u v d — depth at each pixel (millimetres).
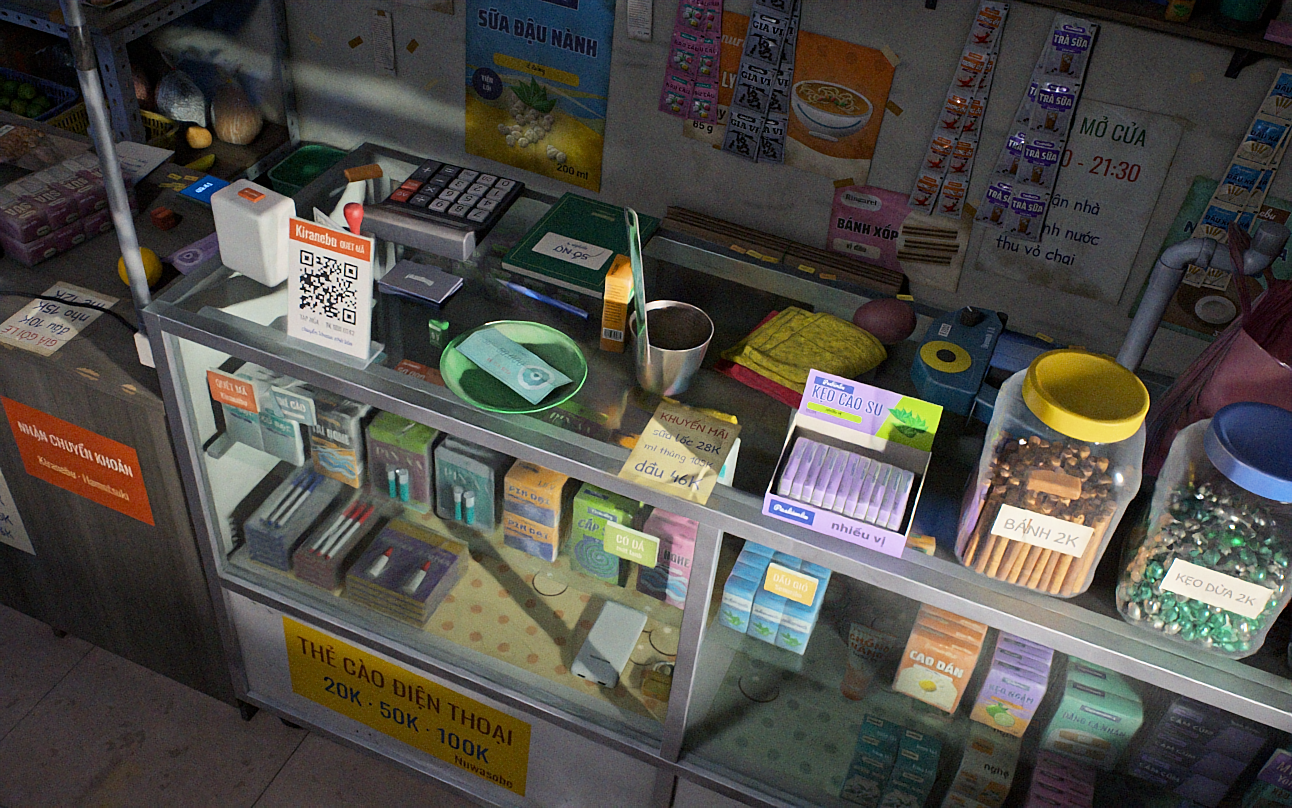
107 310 1670
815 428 1289
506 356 1377
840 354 1417
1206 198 2250
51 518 1861
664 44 2505
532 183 2860
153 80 3153
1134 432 1087
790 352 1415
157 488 1682
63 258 1765
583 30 2560
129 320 1665
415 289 1479
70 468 1745
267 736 2033
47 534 1898
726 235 2653
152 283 1699
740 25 2411
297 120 3028
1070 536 1133
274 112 3051
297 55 2911
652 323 1406
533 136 2775
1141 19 2001
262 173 3198
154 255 1703
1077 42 2154
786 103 2467
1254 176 2179
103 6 2340
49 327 1639
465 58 2723
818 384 1257
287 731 2044
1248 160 2168
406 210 1595
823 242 2639
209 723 2044
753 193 2635
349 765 2004
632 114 2637
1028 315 2546
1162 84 2162
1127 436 1081
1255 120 2122
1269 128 2119
